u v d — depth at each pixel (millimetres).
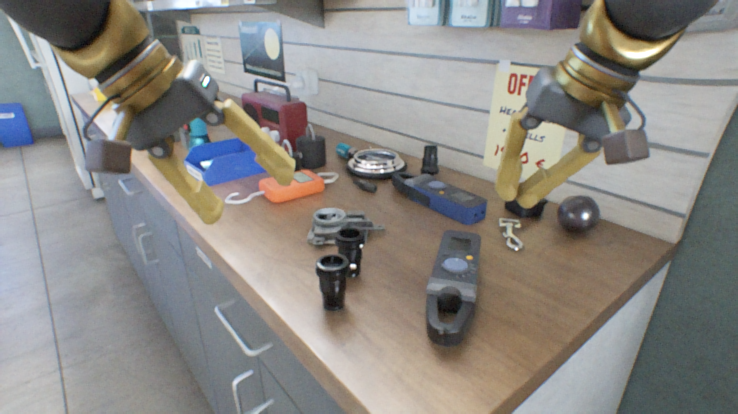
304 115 1086
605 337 598
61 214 2900
